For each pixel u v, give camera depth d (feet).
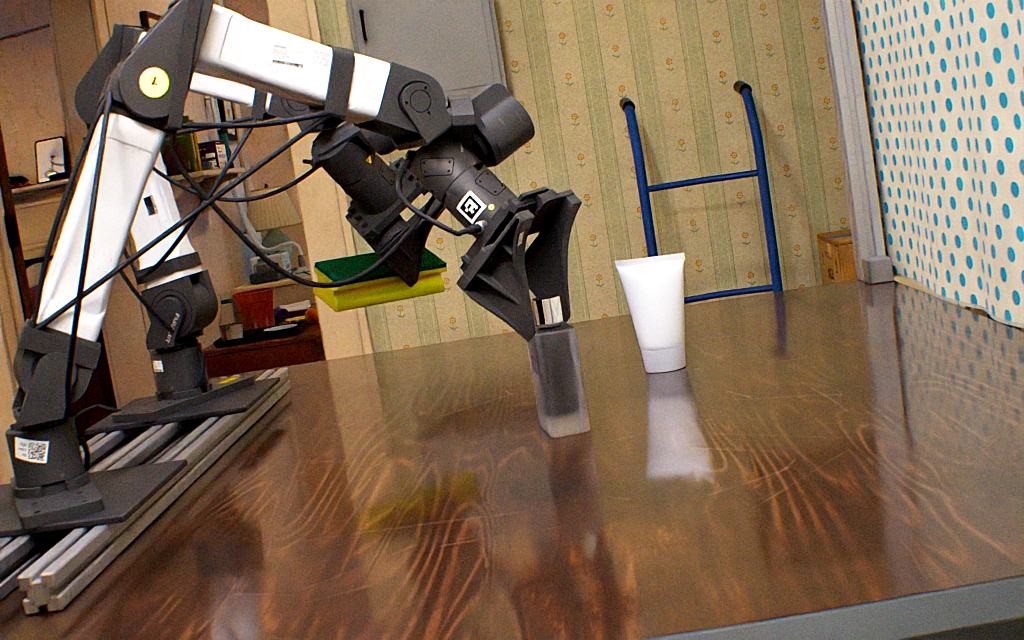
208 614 2.857
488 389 5.118
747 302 6.346
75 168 3.576
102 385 15.040
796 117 10.919
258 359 15.723
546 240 4.242
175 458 4.179
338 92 3.958
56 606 3.018
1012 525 2.579
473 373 5.551
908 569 2.448
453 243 11.124
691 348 5.308
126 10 15.639
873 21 6.029
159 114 3.678
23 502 3.589
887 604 2.322
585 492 3.399
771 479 3.231
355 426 4.789
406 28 10.518
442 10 10.493
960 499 2.808
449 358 6.076
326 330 11.185
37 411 3.581
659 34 10.857
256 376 6.487
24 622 2.973
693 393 4.421
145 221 5.028
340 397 5.474
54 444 3.638
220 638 2.686
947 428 3.417
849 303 5.806
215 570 3.196
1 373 11.302
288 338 15.668
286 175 23.752
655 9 10.830
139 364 14.768
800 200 11.010
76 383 3.651
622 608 2.513
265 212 19.780
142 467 4.010
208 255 18.011
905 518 2.751
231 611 2.856
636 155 10.254
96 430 4.892
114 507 3.512
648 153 10.988
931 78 5.177
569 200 4.171
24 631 2.904
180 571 3.230
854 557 2.570
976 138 4.755
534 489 3.511
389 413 4.941
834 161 10.960
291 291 18.859
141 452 4.423
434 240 11.124
